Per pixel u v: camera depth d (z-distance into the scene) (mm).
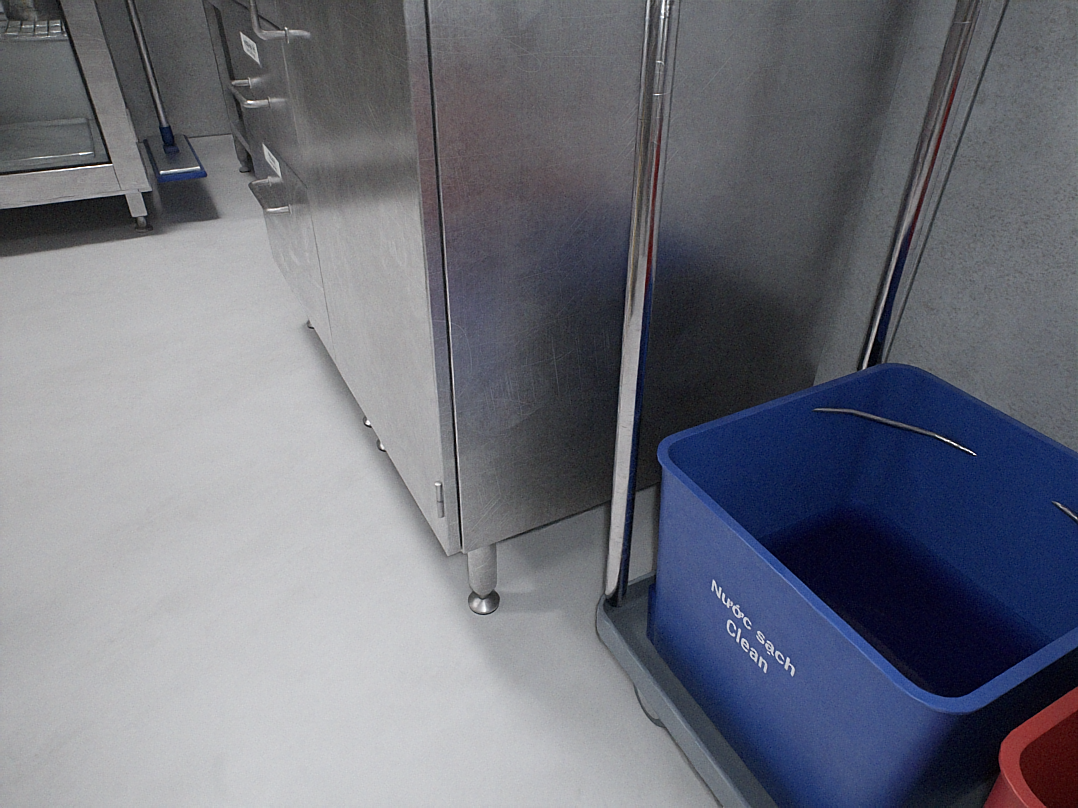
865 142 850
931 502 822
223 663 926
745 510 805
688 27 665
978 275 821
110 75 1823
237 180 2484
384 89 631
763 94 744
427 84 581
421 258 663
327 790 797
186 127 2513
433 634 965
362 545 1095
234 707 876
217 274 1870
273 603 1004
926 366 908
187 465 1244
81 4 1731
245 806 782
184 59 2414
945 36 787
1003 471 741
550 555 1084
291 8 847
